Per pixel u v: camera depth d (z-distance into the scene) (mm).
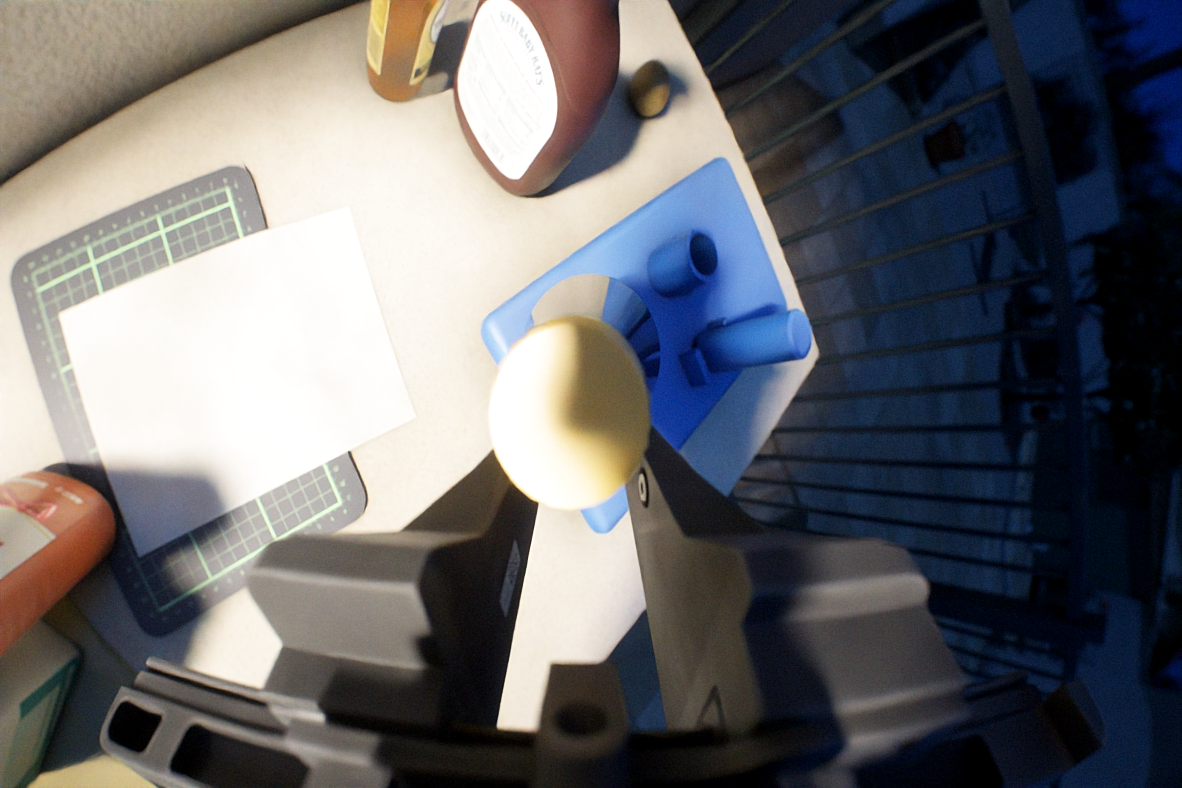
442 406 317
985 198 4995
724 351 343
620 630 386
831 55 2552
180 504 224
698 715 64
